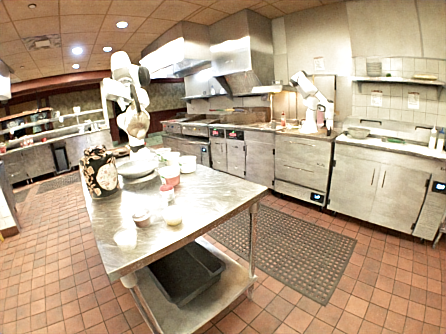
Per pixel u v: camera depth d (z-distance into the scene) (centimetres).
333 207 184.2
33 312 83.8
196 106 472.2
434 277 79.5
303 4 202.5
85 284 124.3
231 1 205.1
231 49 268.4
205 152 341.0
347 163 164.2
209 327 97.4
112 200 86.2
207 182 100.9
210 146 336.1
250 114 297.3
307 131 200.5
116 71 63.3
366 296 94.8
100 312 101.8
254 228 94.3
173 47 287.5
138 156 141.0
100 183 86.2
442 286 68.0
